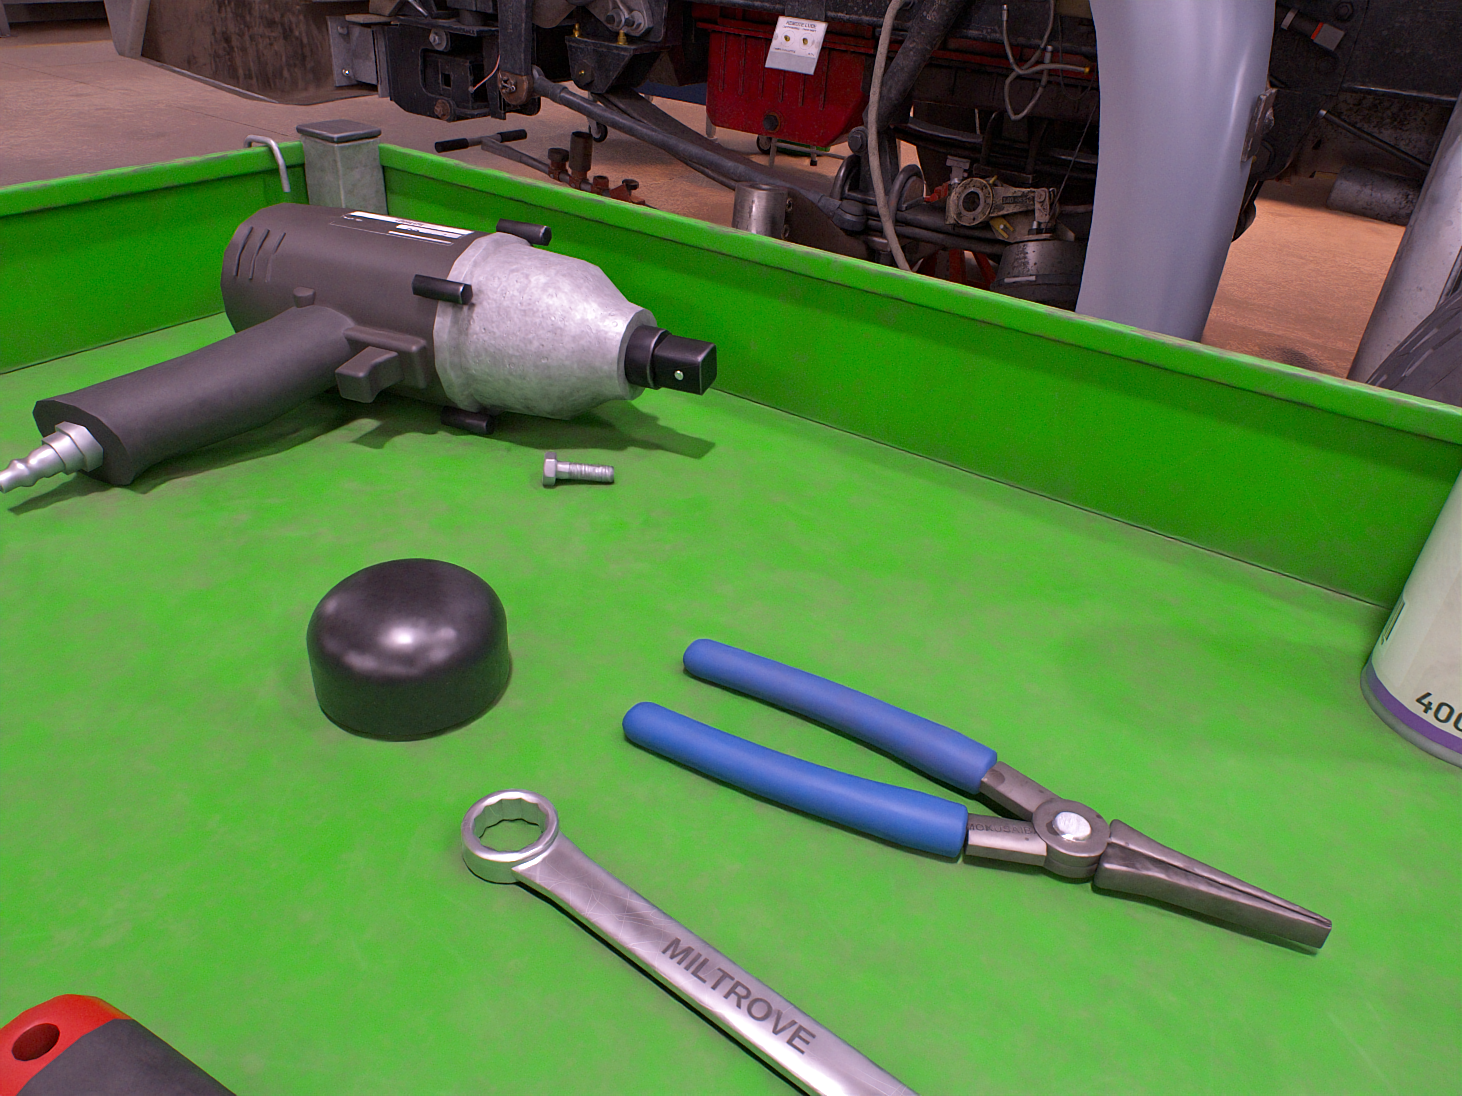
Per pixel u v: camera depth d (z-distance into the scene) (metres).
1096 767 0.329
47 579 0.374
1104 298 1.245
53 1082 0.202
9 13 6.567
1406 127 1.830
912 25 1.920
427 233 0.481
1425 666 0.341
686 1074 0.235
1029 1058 0.244
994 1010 0.254
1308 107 1.670
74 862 0.272
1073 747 0.336
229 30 2.329
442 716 0.317
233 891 0.268
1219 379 0.413
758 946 0.265
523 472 0.465
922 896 0.282
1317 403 0.397
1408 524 0.401
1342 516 0.413
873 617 0.389
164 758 0.305
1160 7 1.093
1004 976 0.262
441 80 2.547
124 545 0.396
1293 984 0.266
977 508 0.466
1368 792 0.328
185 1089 0.204
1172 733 0.345
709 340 0.544
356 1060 0.232
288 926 0.260
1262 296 3.474
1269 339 3.113
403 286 0.462
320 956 0.254
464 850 0.277
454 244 0.472
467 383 0.473
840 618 0.387
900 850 0.295
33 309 0.514
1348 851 0.306
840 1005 0.252
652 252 0.541
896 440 0.509
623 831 0.294
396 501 0.436
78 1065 0.205
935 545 0.436
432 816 0.293
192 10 2.241
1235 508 0.434
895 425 0.505
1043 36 1.874
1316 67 1.653
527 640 0.364
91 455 0.415
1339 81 1.658
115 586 0.374
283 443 0.472
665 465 0.480
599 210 0.543
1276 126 1.704
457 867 0.279
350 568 0.393
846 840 0.296
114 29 2.082
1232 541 0.440
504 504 0.440
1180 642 0.389
